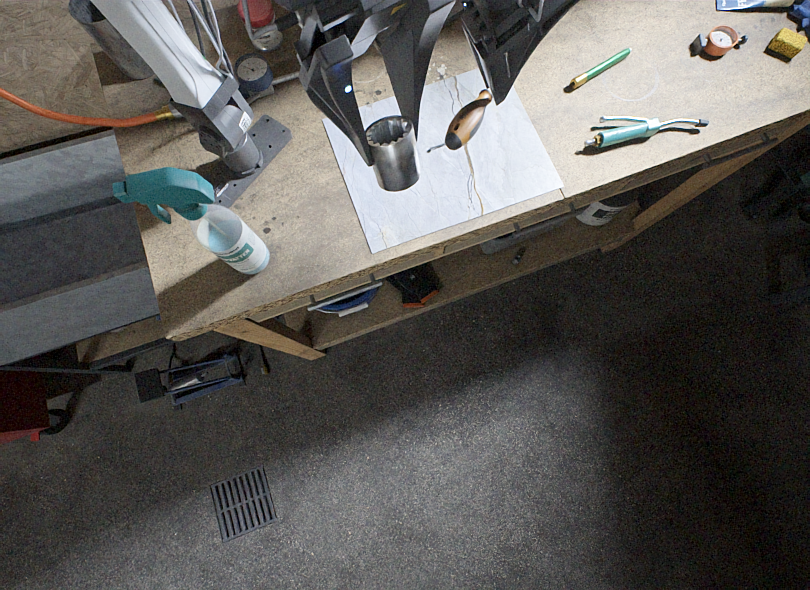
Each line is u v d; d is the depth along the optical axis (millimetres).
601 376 1424
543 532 1308
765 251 1530
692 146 642
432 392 1414
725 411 1395
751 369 1428
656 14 701
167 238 610
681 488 1338
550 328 1466
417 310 1260
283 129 642
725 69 673
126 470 1360
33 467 1365
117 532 1316
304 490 1341
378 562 1289
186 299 587
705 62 677
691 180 1058
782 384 1416
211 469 1358
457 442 1374
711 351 1444
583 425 1385
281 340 964
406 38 248
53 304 784
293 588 1274
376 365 1438
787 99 659
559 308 1484
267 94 665
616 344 1451
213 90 470
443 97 665
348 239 608
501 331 1464
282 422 1393
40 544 1311
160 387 1207
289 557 1294
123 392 1420
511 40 355
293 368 1437
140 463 1364
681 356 1440
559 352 1445
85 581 1286
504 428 1384
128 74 668
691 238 1545
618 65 678
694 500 1330
